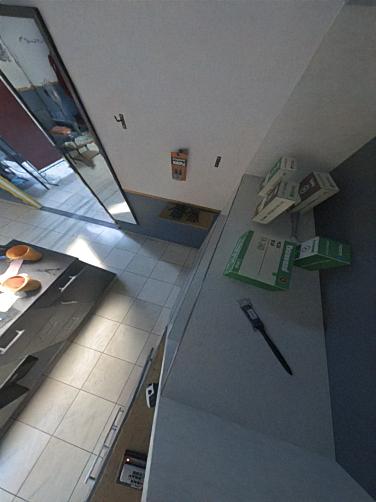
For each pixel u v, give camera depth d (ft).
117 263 6.408
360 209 1.212
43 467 3.454
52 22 1.539
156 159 2.789
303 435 0.777
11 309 2.680
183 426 0.676
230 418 0.798
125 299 5.604
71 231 7.228
